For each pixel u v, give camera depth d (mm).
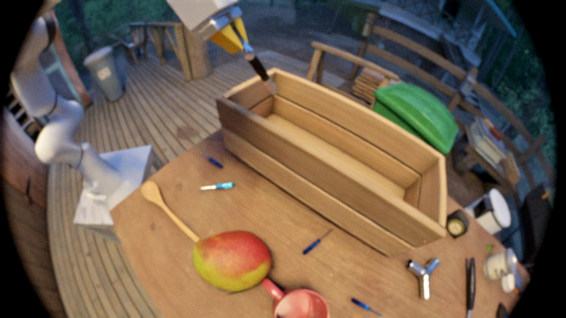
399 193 397
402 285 273
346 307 254
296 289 222
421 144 309
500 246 279
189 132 1577
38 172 790
